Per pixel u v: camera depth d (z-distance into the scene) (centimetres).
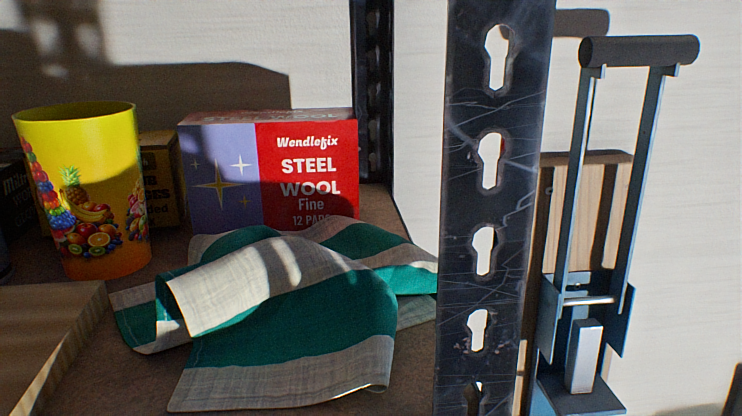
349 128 44.6
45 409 27.3
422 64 58.0
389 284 35.6
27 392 25.9
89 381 29.3
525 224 20.9
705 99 63.4
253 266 30.7
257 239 40.1
